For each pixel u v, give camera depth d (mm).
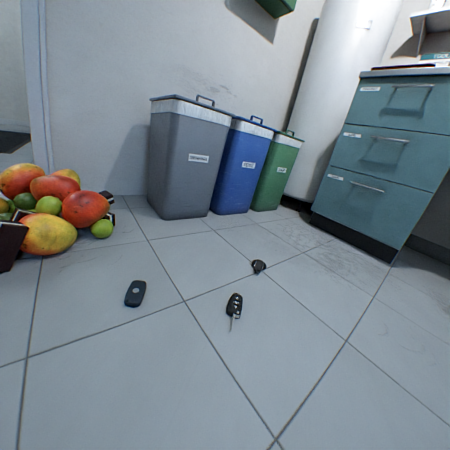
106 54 721
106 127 837
